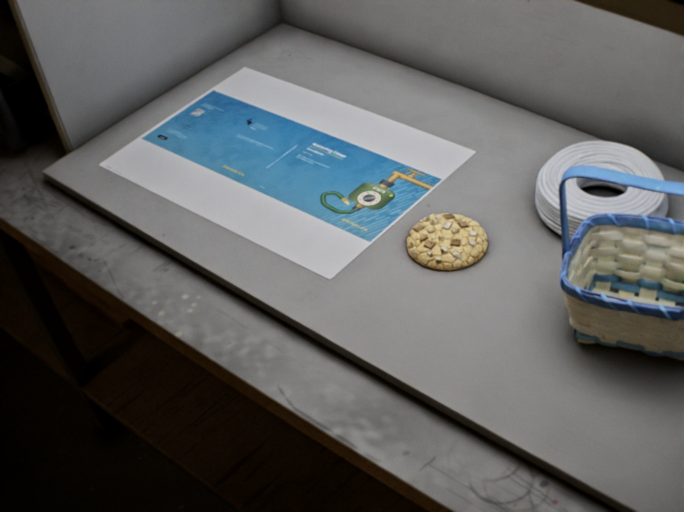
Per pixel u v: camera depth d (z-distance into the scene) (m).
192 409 1.895
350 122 1.428
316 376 1.114
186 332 1.184
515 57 1.355
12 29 1.828
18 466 2.080
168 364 1.988
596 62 1.258
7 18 1.868
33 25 1.281
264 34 1.646
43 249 1.334
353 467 1.760
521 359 1.072
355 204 1.292
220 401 1.904
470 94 1.454
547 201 1.188
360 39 1.562
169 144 1.435
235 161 1.387
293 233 1.262
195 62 1.562
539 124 1.384
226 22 1.569
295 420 1.091
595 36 1.228
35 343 2.066
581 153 1.245
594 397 1.022
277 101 1.488
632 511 0.917
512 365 1.068
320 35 1.632
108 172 1.401
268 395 1.101
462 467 1.003
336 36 1.598
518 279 1.163
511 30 1.324
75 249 1.318
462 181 1.306
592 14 1.205
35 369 2.293
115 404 1.921
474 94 1.453
